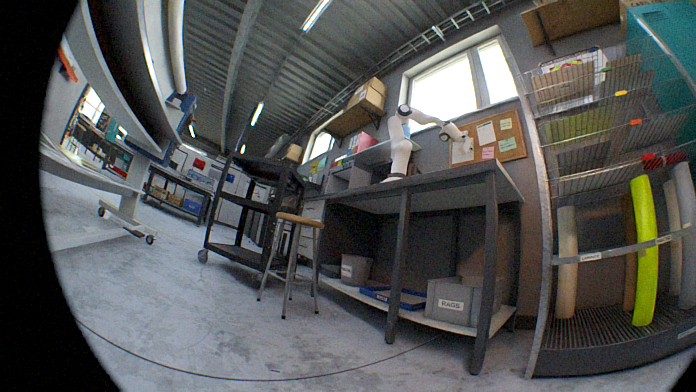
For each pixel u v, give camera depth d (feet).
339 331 2.718
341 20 9.099
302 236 5.873
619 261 1.918
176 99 3.172
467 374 1.532
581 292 2.264
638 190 1.326
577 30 3.689
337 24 9.543
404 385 1.369
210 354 0.841
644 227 1.115
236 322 1.785
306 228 5.844
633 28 1.640
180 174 8.251
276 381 0.973
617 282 1.769
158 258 2.039
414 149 7.005
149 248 2.089
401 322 3.629
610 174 1.743
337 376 1.392
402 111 5.048
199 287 2.173
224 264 4.375
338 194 4.941
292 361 1.444
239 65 11.747
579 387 0.542
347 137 11.333
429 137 6.831
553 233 3.216
